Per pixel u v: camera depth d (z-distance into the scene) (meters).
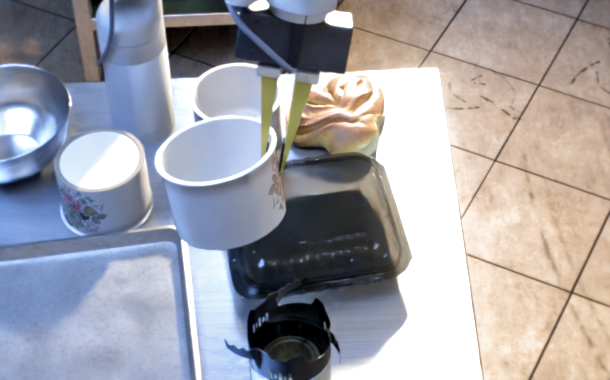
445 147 1.833
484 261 2.875
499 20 3.480
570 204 2.988
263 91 1.307
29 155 1.728
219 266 1.685
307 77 1.296
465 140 3.149
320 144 1.823
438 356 1.573
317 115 1.823
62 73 3.369
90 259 1.696
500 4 3.530
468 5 3.530
